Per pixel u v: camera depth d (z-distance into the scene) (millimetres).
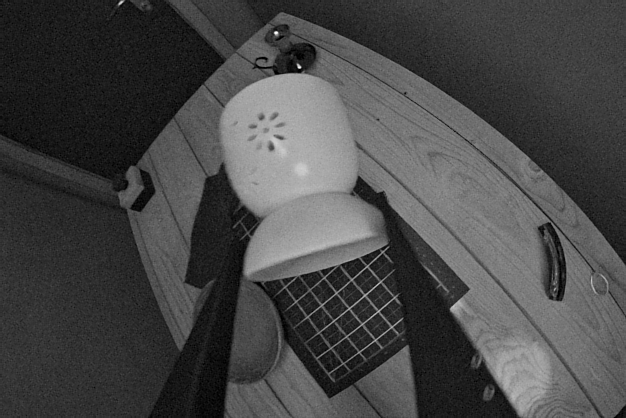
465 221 285
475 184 289
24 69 492
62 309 570
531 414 182
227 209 409
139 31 713
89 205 997
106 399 483
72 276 687
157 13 707
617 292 173
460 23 293
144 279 1003
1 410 207
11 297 426
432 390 59
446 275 276
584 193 294
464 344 64
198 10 781
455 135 314
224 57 1016
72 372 458
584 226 216
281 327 312
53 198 811
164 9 712
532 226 248
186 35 842
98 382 504
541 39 198
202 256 419
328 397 288
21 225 593
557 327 203
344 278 322
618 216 235
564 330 198
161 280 449
